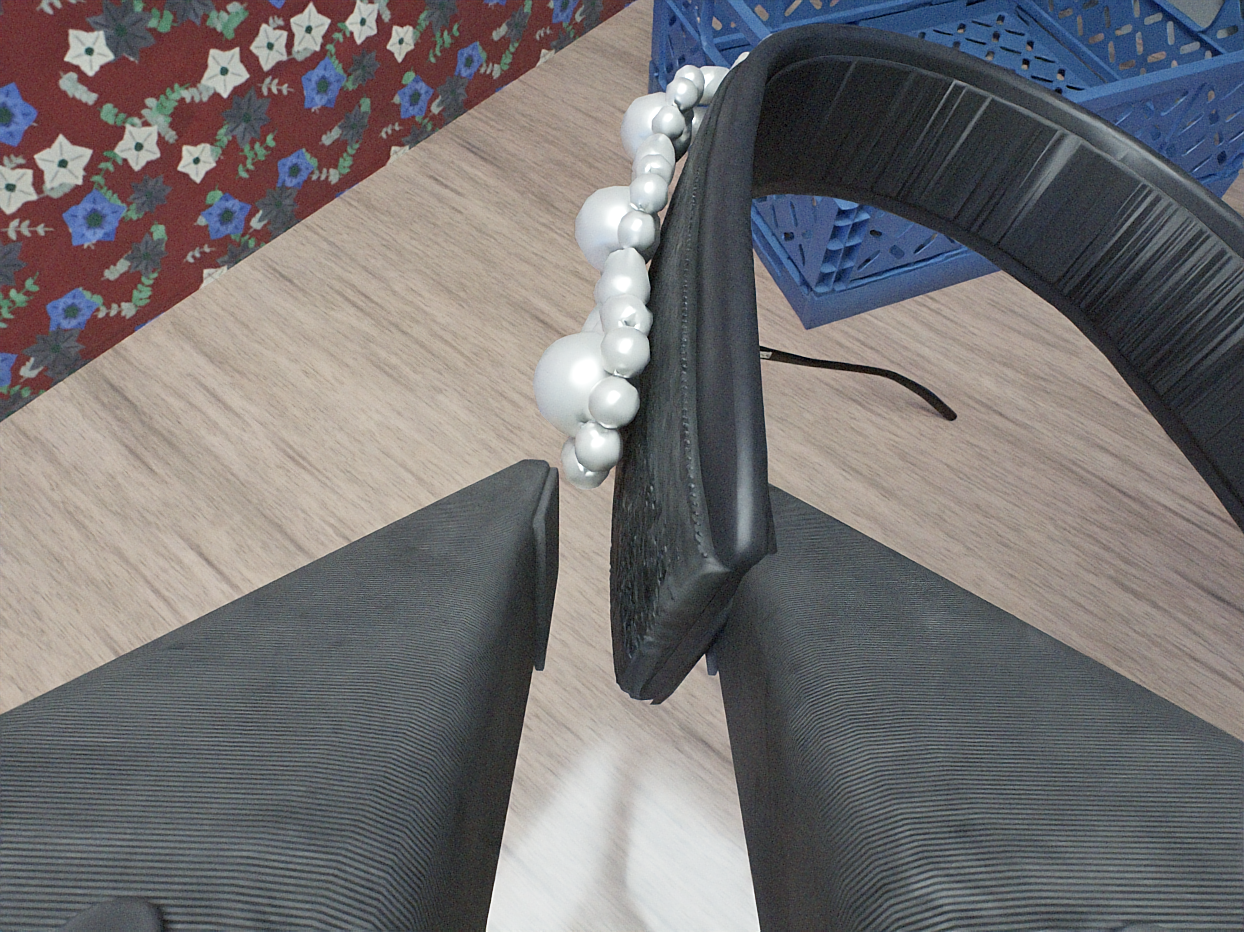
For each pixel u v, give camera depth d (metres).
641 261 0.116
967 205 0.207
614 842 0.355
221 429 0.463
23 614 0.403
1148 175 0.183
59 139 0.405
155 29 0.411
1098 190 0.190
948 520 0.443
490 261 0.536
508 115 0.617
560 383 0.101
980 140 0.196
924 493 0.452
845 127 0.190
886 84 0.185
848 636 0.061
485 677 0.059
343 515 0.436
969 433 0.473
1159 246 0.184
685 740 0.379
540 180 0.579
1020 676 0.057
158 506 0.436
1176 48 0.570
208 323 0.503
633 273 0.112
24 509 0.433
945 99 0.190
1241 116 0.506
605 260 0.129
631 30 0.679
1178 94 0.463
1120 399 0.489
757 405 0.084
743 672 0.073
